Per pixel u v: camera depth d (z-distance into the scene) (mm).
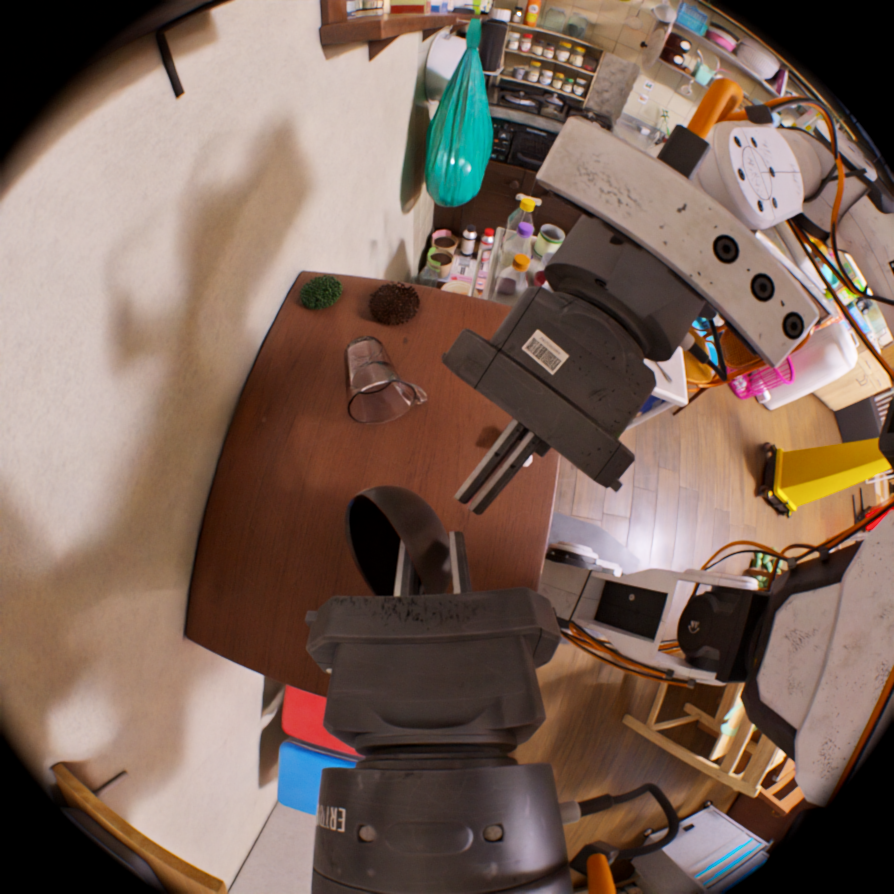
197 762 268
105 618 175
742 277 53
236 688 449
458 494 190
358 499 199
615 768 937
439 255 1413
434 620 124
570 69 740
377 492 188
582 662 1095
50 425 120
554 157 62
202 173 184
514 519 384
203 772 274
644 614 437
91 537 170
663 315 117
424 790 54
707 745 943
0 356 63
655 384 138
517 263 521
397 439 398
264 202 300
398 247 1000
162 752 198
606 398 145
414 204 1005
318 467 382
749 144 62
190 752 260
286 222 366
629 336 132
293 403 399
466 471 394
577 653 1105
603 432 146
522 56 736
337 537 363
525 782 59
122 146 85
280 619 332
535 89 902
